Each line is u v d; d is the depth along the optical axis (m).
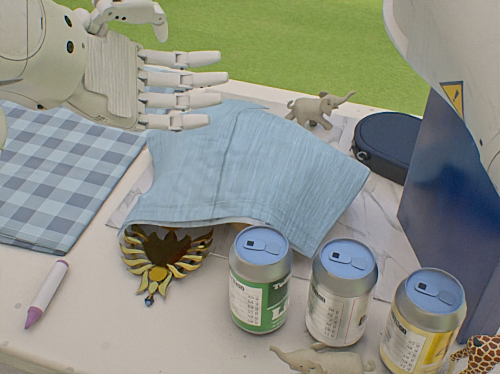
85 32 0.433
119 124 0.472
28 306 0.652
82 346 0.613
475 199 0.552
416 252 0.707
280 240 0.573
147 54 0.507
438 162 0.624
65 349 0.610
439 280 0.536
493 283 0.545
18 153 0.851
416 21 0.304
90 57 0.430
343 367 0.539
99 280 0.681
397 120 0.867
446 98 0.312
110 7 0.430
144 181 0.811
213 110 0.759
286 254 0.557
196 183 0.679
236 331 0.629
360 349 0.614
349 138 0.892
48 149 0.858
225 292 0.669
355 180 0.676
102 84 0.441
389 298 0.662
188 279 0.683
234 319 0.620
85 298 0.661
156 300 0.659
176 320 0.639
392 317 0.547
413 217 0.706
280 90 0.999
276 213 0.628
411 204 0.708
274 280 0.555
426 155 0.652
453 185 0.594
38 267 0.695
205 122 0.509
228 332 0.628
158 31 0.490
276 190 0.632
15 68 0.327
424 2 0.285
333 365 0.542
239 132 0.692
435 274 0.542
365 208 0.774
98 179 0.808
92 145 0.866
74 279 0.681
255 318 0.594
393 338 0.554
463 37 0.271
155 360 0.601
